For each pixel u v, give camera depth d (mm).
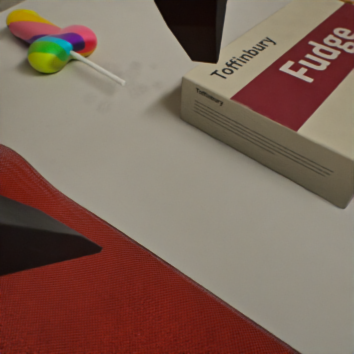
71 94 262
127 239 179
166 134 236
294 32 261
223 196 203
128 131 237
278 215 195
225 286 168
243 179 212
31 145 226
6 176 187
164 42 316
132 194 202
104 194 202
